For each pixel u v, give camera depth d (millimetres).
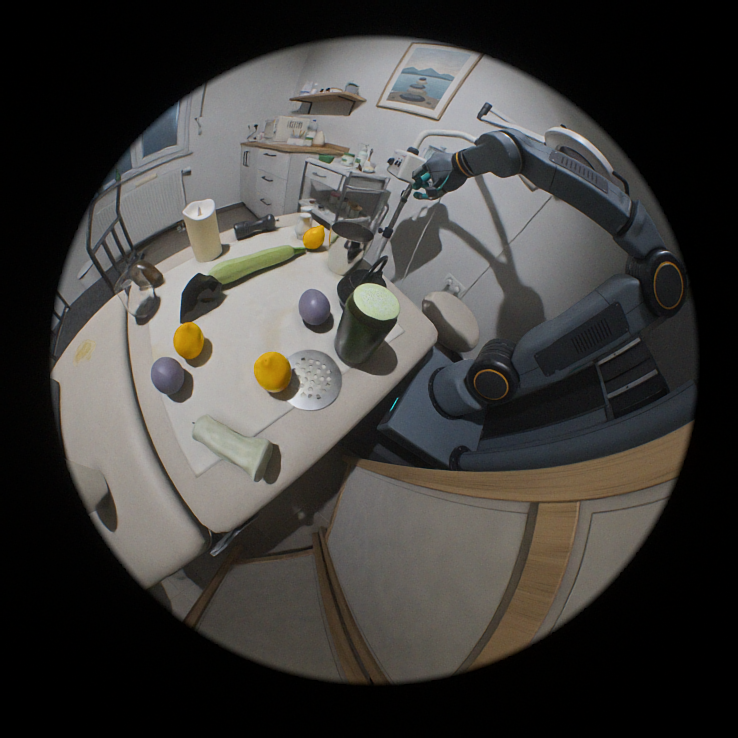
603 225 84
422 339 431
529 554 64
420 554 173
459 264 1018
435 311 779
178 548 81
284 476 224
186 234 1048
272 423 248
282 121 566
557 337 215
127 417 128
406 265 1284
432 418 459
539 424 321
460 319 822
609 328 133
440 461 418
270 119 547
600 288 144
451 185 251
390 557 215
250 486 195
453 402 428
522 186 482
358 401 315
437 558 147
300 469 241
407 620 87
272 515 616
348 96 403
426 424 445
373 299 229
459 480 194
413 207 961
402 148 693
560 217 444
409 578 152
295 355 305
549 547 54
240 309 301
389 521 286
